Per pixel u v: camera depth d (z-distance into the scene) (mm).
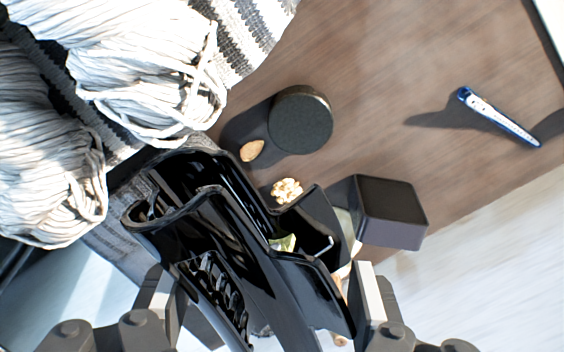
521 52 471
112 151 402
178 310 175
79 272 1477
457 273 579
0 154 331
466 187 544
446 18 456
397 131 512
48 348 139
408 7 452
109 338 151
